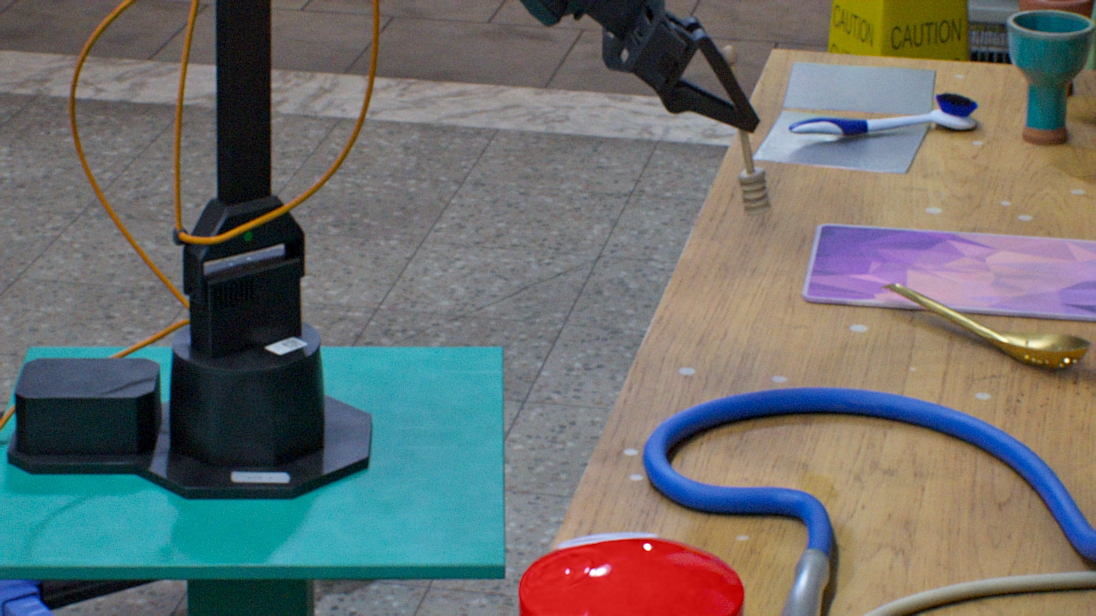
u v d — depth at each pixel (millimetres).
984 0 5288
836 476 2109
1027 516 2053
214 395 2483
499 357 2745
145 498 2466
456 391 2673
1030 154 2749
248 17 2439
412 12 6348
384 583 3935
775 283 2447
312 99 5801
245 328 2509
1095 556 1953
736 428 2183
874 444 2159
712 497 2045
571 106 5775
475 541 2398
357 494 2476
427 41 6158
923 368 2288
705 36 2134
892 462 2131
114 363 2568
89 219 5180
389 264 4996
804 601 1880
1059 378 2272
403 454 2549
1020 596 1944
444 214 5219
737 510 2046
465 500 2467
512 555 4013
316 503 2460
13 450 2525
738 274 2465
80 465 2504
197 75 5934
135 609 3862
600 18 2140
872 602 1934
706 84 5909
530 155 5509
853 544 2011
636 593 1709
